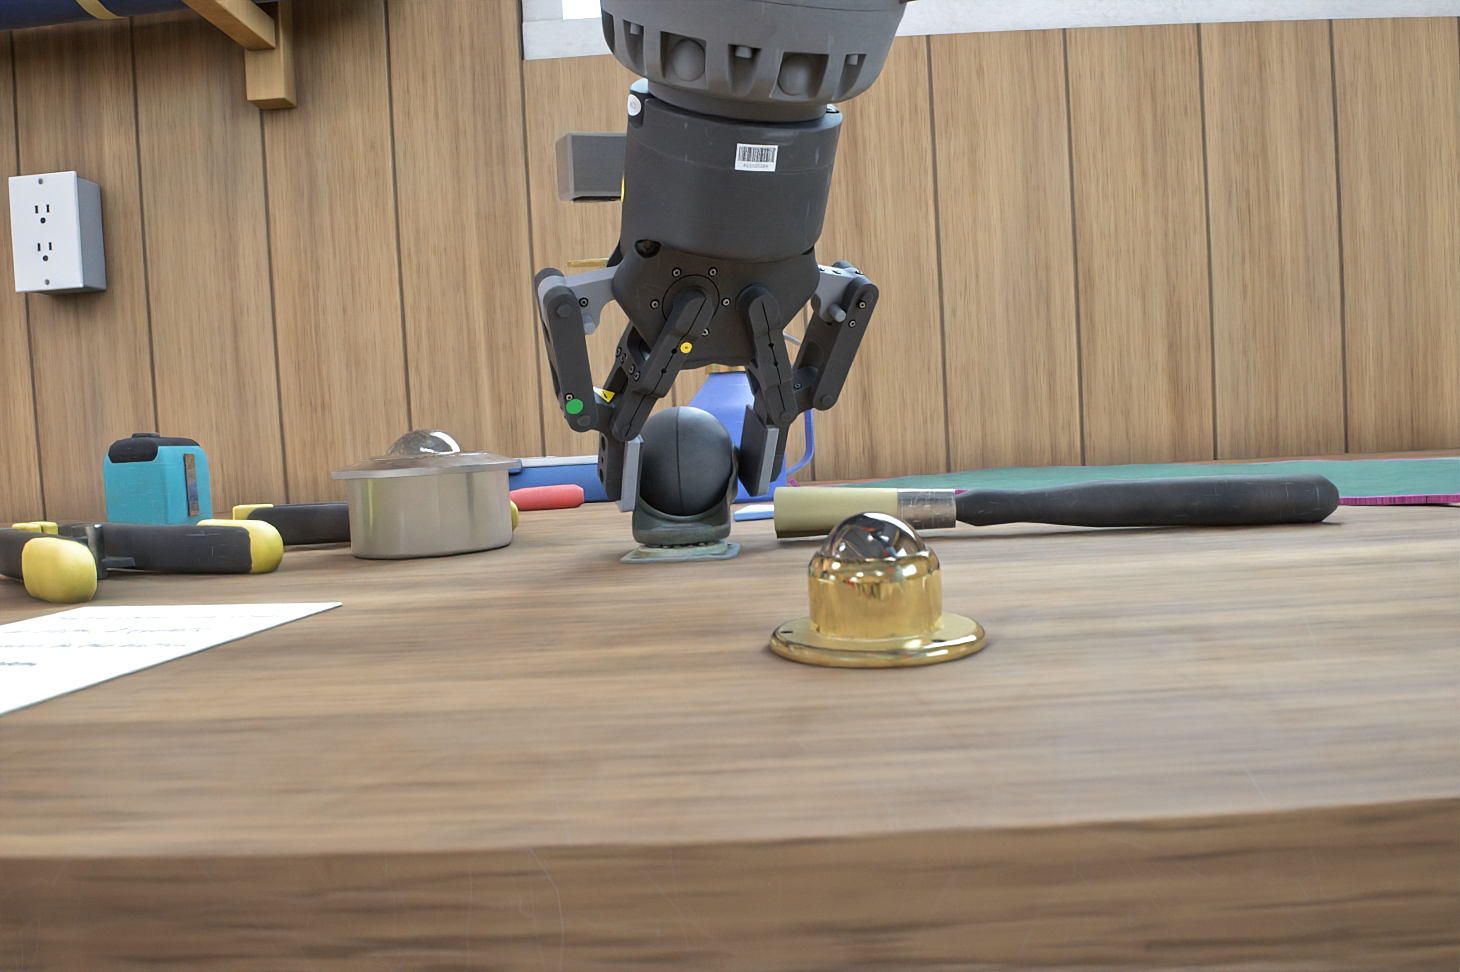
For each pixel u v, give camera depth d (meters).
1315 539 0.347
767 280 0.362
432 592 0.335
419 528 0.442
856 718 0.163
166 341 0.991
